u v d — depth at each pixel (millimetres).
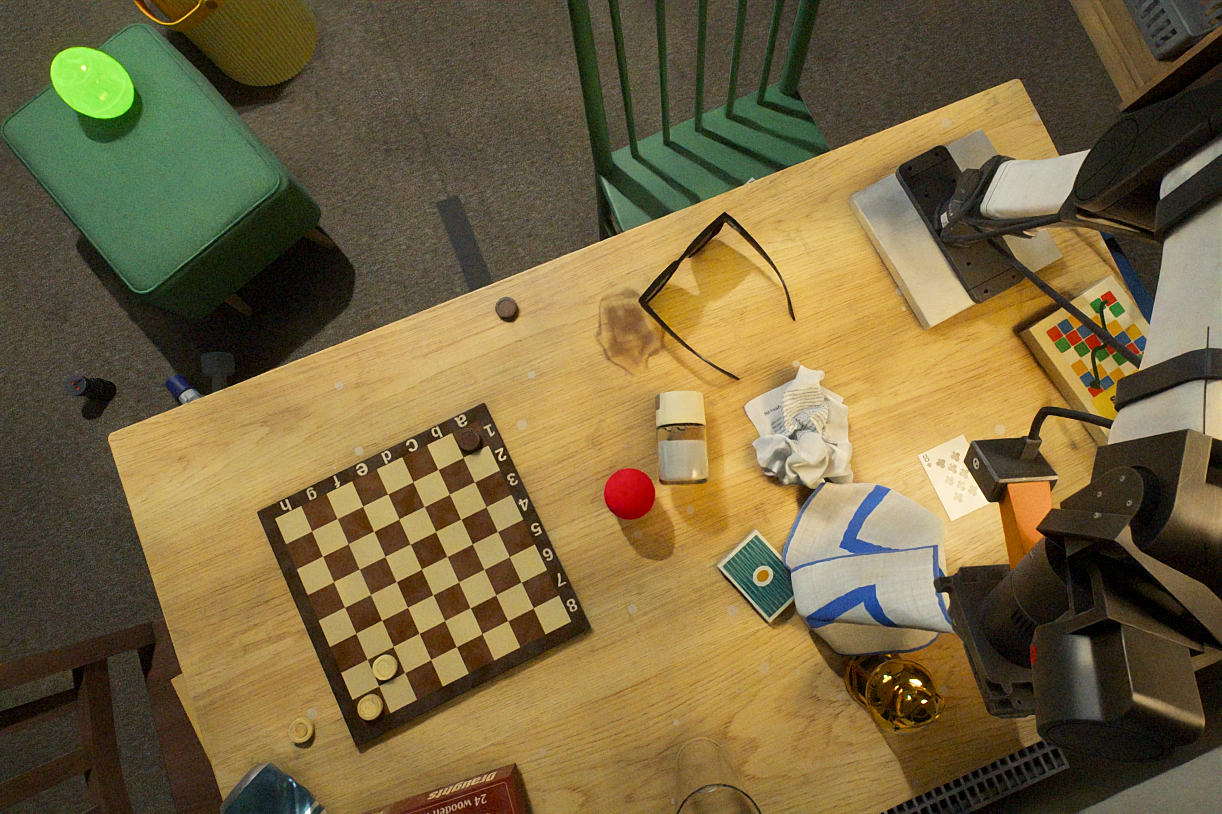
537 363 787
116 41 1279
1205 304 328
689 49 1661
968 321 797
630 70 1653
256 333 1564
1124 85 1631
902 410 783
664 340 792
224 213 1236
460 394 782
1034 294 802
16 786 809
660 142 1147
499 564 750
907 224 793
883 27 1672
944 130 827
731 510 767
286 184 1268
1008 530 428
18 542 1500
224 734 733
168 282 1237
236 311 1570
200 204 1231
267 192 1252
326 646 738
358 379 784
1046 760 866
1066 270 806
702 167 1142
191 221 1228
